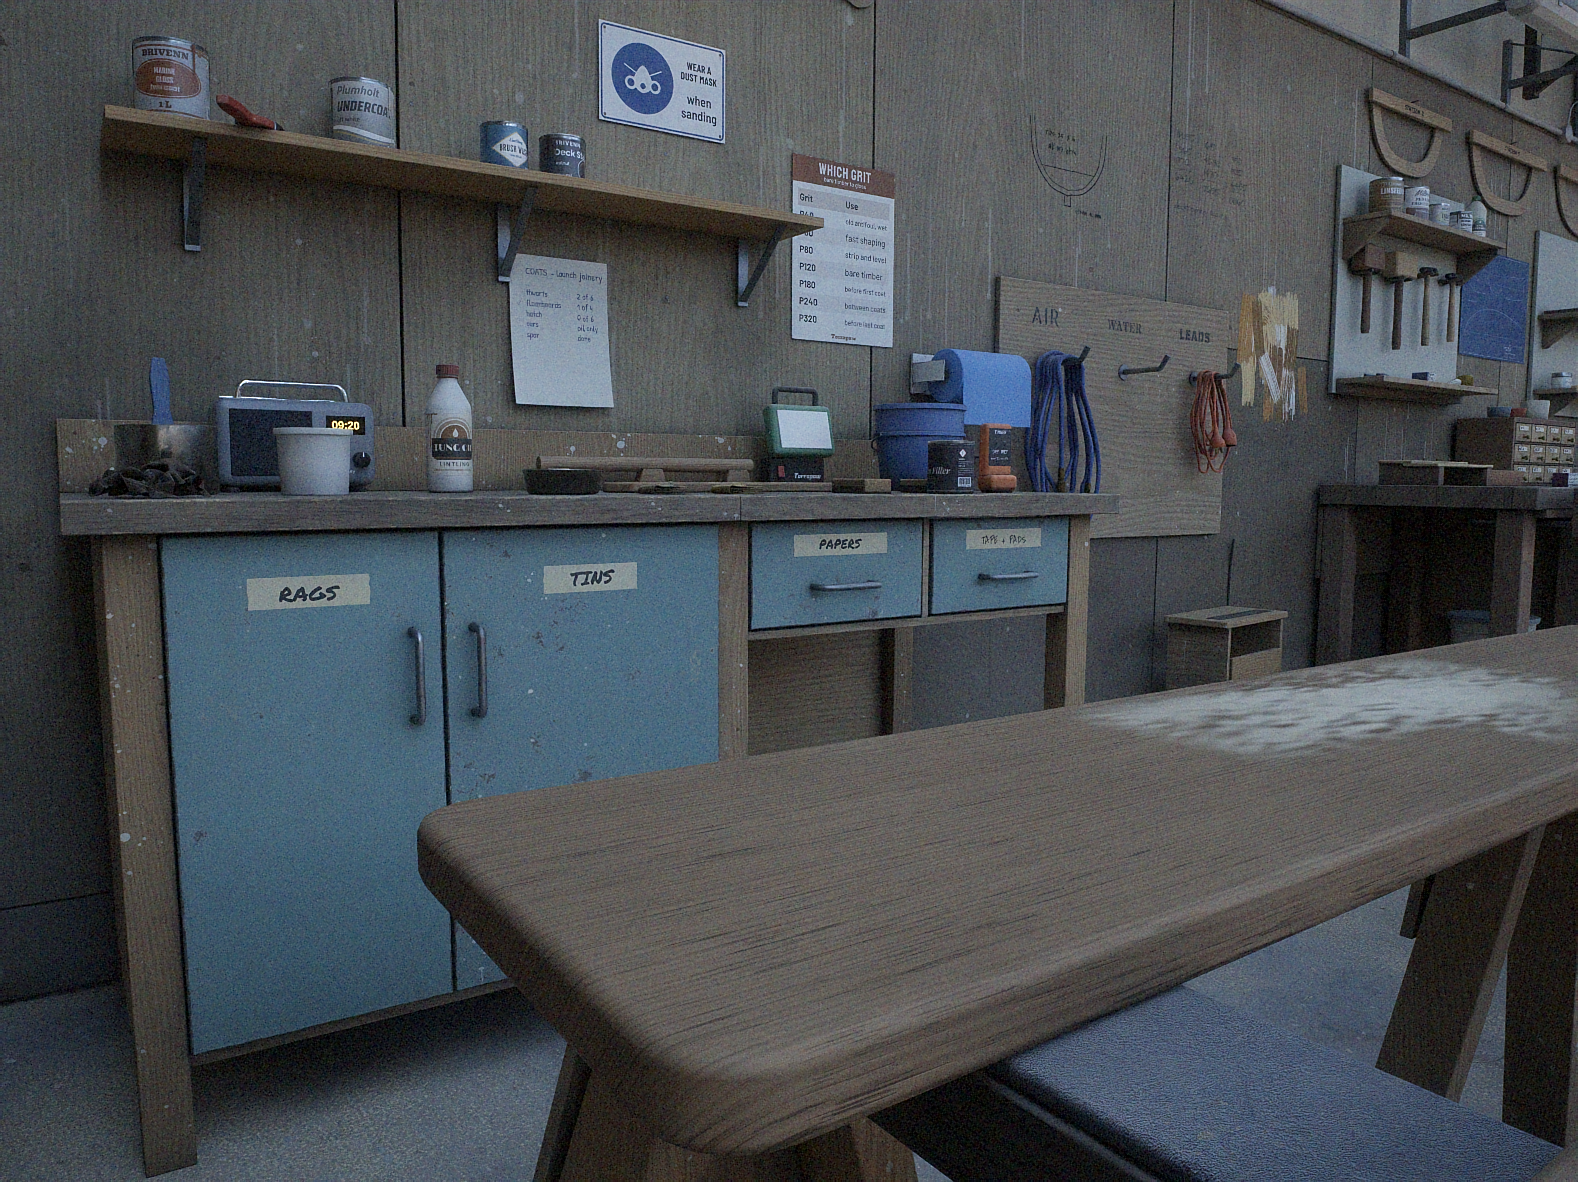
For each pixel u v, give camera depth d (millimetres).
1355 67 3749
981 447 2211
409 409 2078
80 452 1767
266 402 1801
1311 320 3721
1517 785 508
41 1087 1556
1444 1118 286
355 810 1453
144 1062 1344
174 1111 1368
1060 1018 325
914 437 2382
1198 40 3267
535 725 1586
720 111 2385
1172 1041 328
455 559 1500
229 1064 1634
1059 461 2894
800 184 2517
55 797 1807
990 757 555
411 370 2074
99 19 1741
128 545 1289
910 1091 293
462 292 2114
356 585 1429
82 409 1781
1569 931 1051
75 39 1726
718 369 2446
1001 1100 317
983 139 2822
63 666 1798
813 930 341
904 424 2385
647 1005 292
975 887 378
